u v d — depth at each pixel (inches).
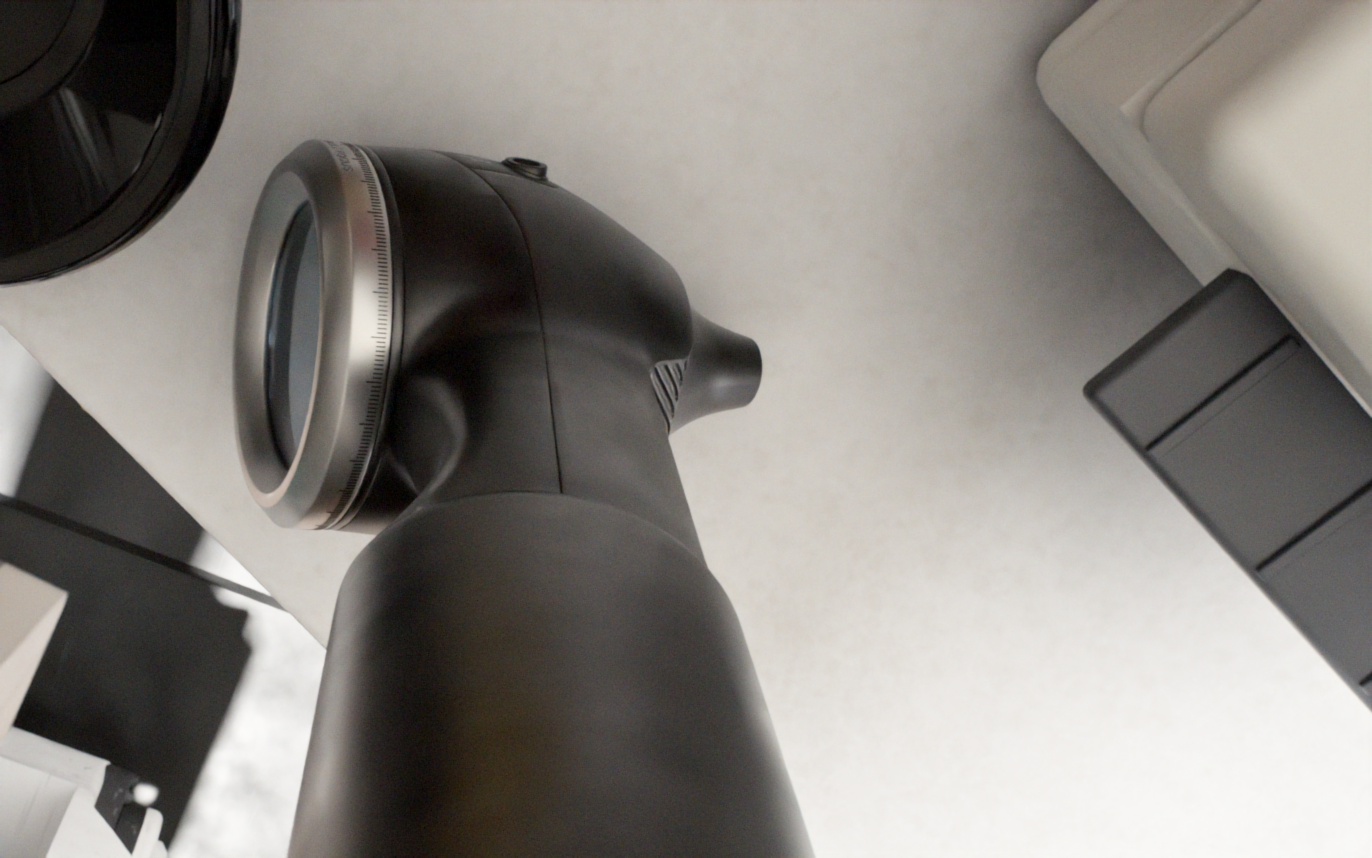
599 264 7.67
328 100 8.72
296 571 9.81
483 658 4.15
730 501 9.51
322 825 3.80
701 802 3.66
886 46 8.49
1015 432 9.27
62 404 34.94
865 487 9.44
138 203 7.76
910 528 9.53
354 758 3.97
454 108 8.71
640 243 8.14
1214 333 7.46
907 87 8.57
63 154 8.01
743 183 8.80
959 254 8.89
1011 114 8.60
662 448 6.59
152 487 35.59
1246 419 7.61
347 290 7.14
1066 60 7.76
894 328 9.07
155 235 9.05
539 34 8.54
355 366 7.16
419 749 3.82
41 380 34.75
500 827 3.44
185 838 40.12
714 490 9.49
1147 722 9.95
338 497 7.55
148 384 9.39
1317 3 6.22
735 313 9.08
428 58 8.61
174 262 9.10
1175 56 6.86
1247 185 6.27
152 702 38.67
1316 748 9.97
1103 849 10.32
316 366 7.25
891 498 9.46
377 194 7.35
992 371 9.14
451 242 7.33
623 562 4.78
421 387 7.05
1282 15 6.38
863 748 10.11
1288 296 6.79
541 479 5.59
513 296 7.35
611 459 5.99
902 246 8.89
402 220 7.31
